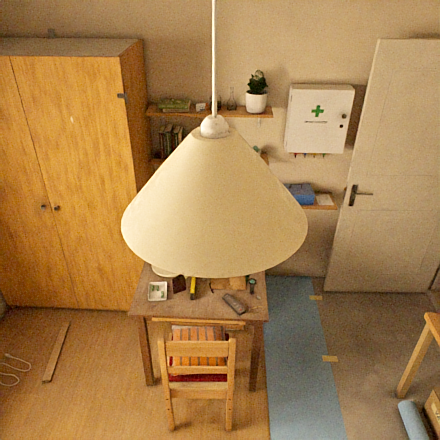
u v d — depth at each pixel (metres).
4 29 2.526
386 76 2.376
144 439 2.340
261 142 2.865
